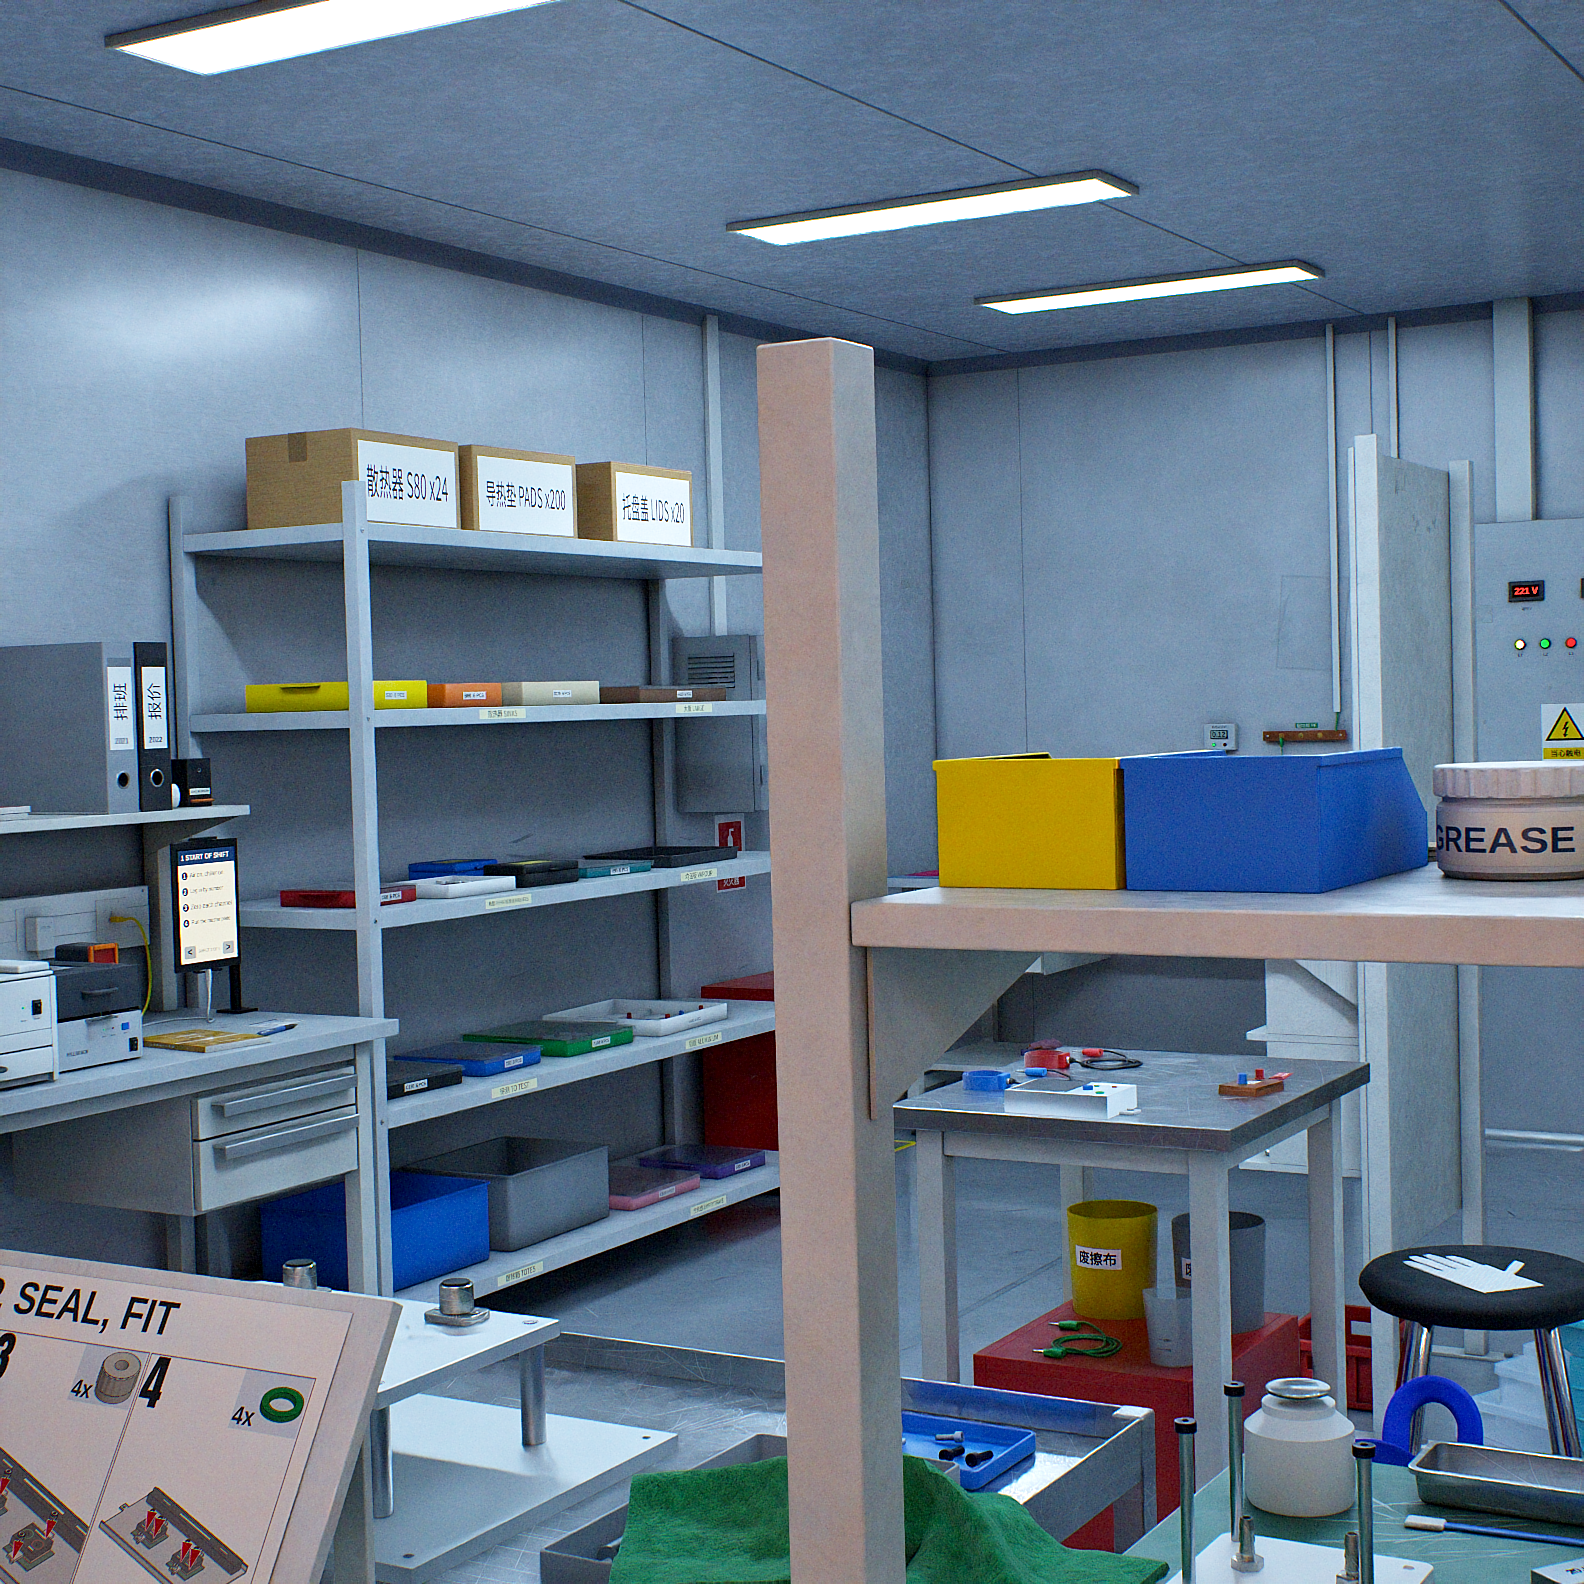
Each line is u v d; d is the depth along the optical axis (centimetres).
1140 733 757.9
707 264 601.4
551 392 609.6
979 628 784.8
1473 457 701.5
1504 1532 151.0
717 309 670.0
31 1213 461.7
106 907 471.3
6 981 386.6
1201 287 646.3
